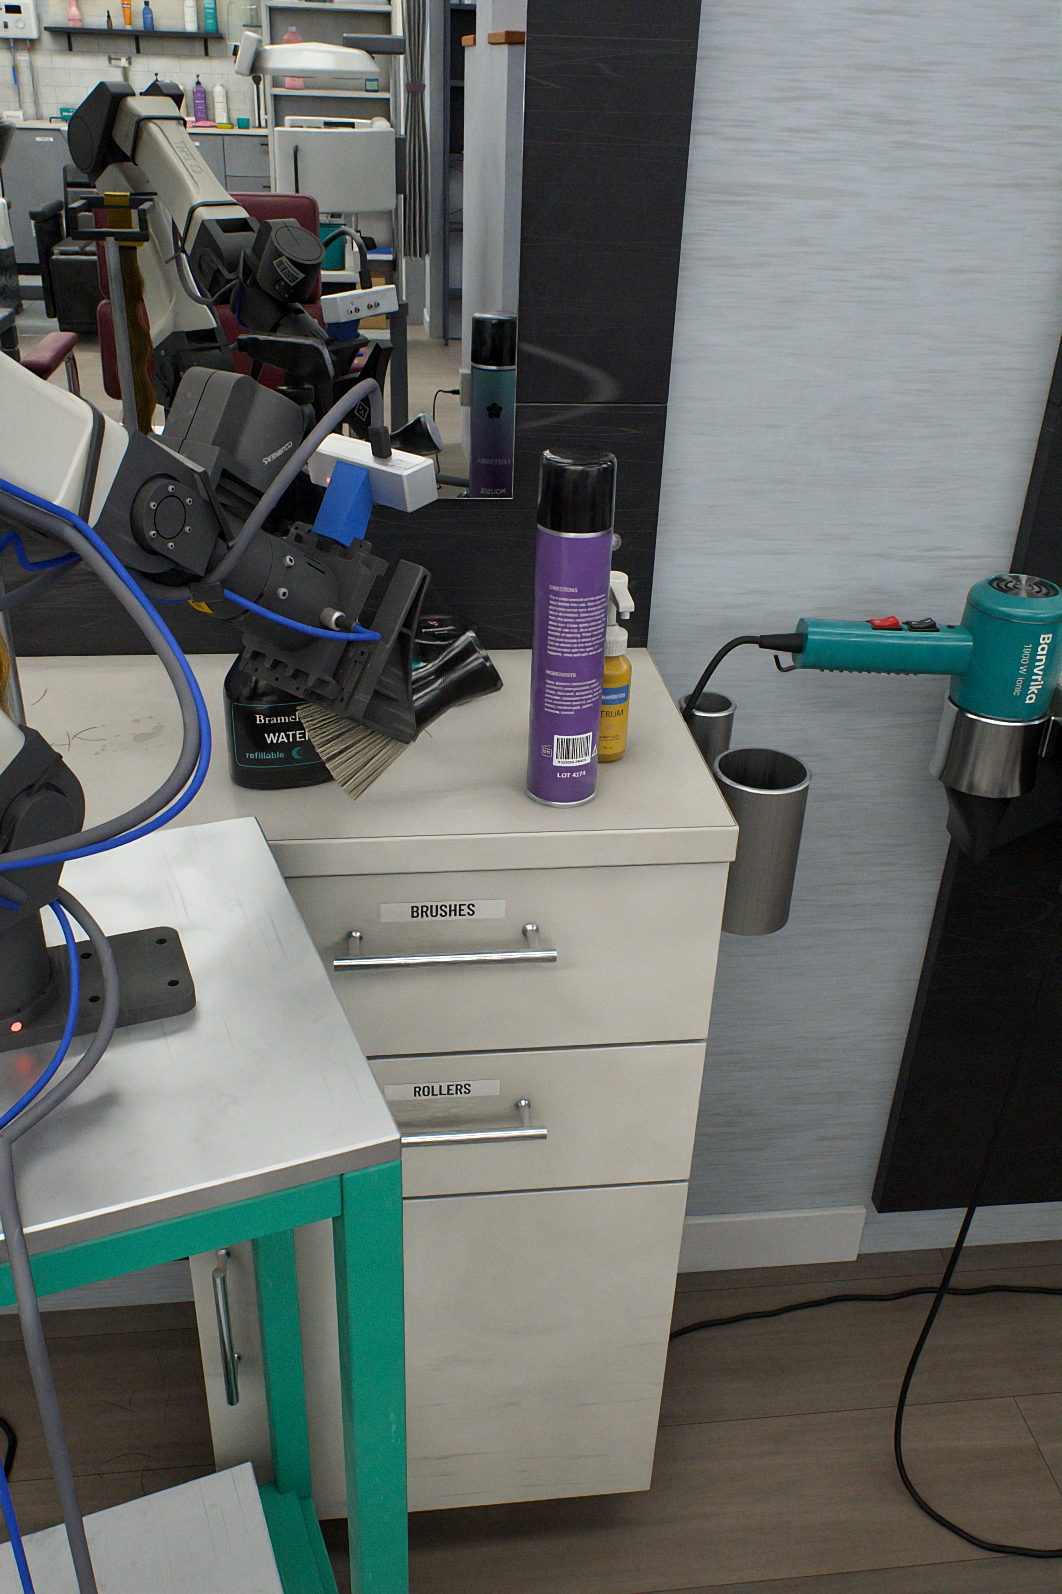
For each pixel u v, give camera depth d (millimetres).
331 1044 674
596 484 842
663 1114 1073
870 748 1340
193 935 753
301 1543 1129
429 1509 1290
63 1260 579
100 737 1027
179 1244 600
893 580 1253
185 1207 589
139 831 558
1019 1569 1353
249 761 948
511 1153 1074
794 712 1310
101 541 590
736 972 1460
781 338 1131
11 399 567
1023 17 1032
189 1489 1061
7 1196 567
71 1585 992
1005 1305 1644
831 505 1209
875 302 1125
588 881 954
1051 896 1424
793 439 1175
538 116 1001
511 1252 1130
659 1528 1379
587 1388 1229
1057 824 1379
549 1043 1023
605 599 891
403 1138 1007
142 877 804
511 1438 1252
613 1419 1256
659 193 1037
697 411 1153
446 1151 1065
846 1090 1566
